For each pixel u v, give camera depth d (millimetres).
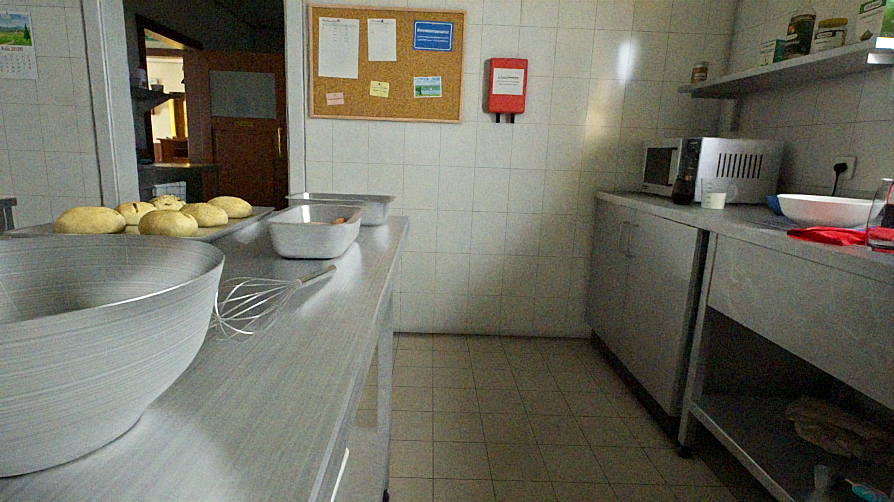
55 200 2596
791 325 1210
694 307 1650
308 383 375
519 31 2437
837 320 1075
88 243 386
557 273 2697
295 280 574
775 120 2118
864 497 1180
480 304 2731
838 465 1320
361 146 2548
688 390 1662
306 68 2467
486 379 2228
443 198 2607
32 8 2401
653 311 1883
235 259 760
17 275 359
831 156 1814
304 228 752
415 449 1691
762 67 1791
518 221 2635
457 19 2411
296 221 928
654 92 2501
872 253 1022
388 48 2436
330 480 297
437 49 2439
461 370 2310
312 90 2471
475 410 1959
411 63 2452
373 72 2460
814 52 1650
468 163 2570
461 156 2562
